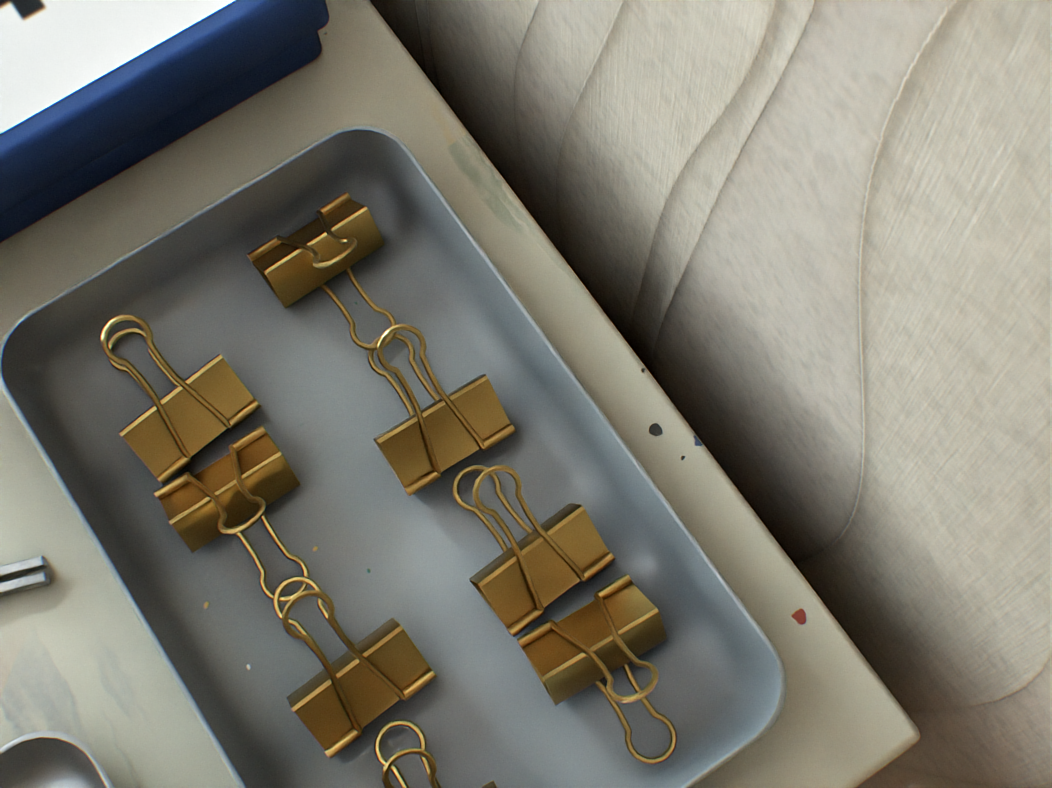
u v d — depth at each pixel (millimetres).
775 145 256
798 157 251
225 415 314
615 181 342
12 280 334
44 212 336
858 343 273
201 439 313
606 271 390
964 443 257
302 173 327
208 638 305
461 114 429
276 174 323
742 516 314
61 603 310
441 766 297
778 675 286
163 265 323
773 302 299
